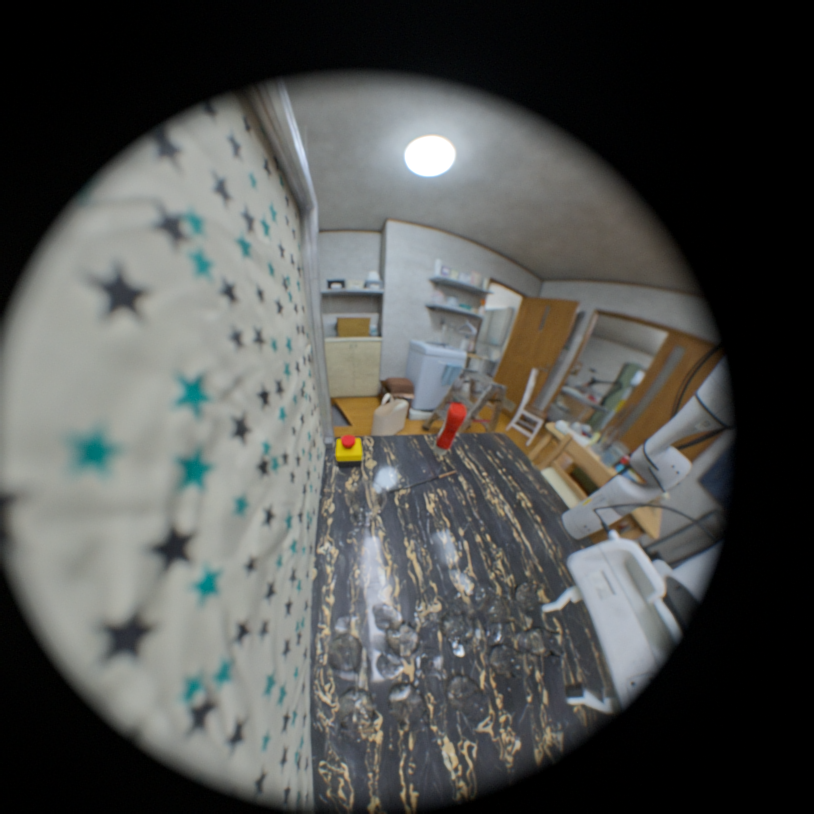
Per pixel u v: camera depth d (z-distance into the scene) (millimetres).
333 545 276
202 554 52
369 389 2294
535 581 164
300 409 250
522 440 1603
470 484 375
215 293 55
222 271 53
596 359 1501
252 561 92
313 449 336
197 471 60
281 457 172
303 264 191
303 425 267
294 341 206
